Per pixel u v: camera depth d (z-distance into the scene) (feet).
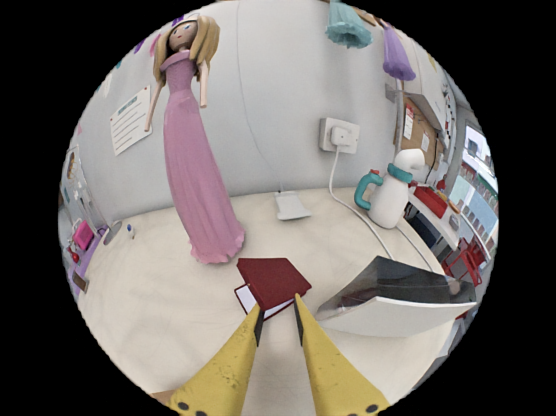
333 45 0.300
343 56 0.380
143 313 0.261
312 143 0.962
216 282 0.519
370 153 1.085
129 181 0.678
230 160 0.930
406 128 0.764
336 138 0.772
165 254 0.599
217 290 0.488
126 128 0.354
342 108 0.763
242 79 0.529
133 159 0.584
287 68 0.509
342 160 1.106
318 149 1.005
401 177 0.567
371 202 0.856
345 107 0.755
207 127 0.712
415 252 0.566
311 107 0.754
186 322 0.329
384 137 0.958
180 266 0.556
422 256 0.512
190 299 0.425
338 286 0.505
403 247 0.625
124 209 0.809
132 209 0.865
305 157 1.037
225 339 0.313
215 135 0.771
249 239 0.744
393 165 0.609
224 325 0.363
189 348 0.233
